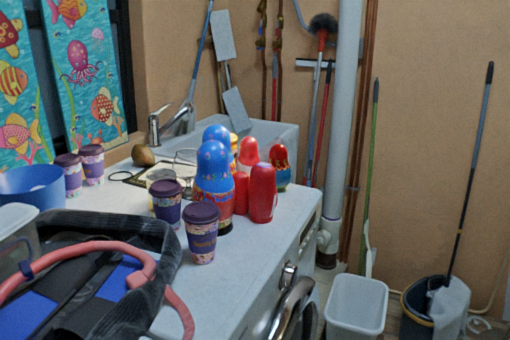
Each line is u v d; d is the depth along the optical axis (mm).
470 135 1781
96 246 735
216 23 1929
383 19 1780
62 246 818
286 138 1804
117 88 1476
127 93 1605
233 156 1003
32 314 612
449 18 1650
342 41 1782
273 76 2005
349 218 2225
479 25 1604
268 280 770
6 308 619
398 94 1872
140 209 997
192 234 749
